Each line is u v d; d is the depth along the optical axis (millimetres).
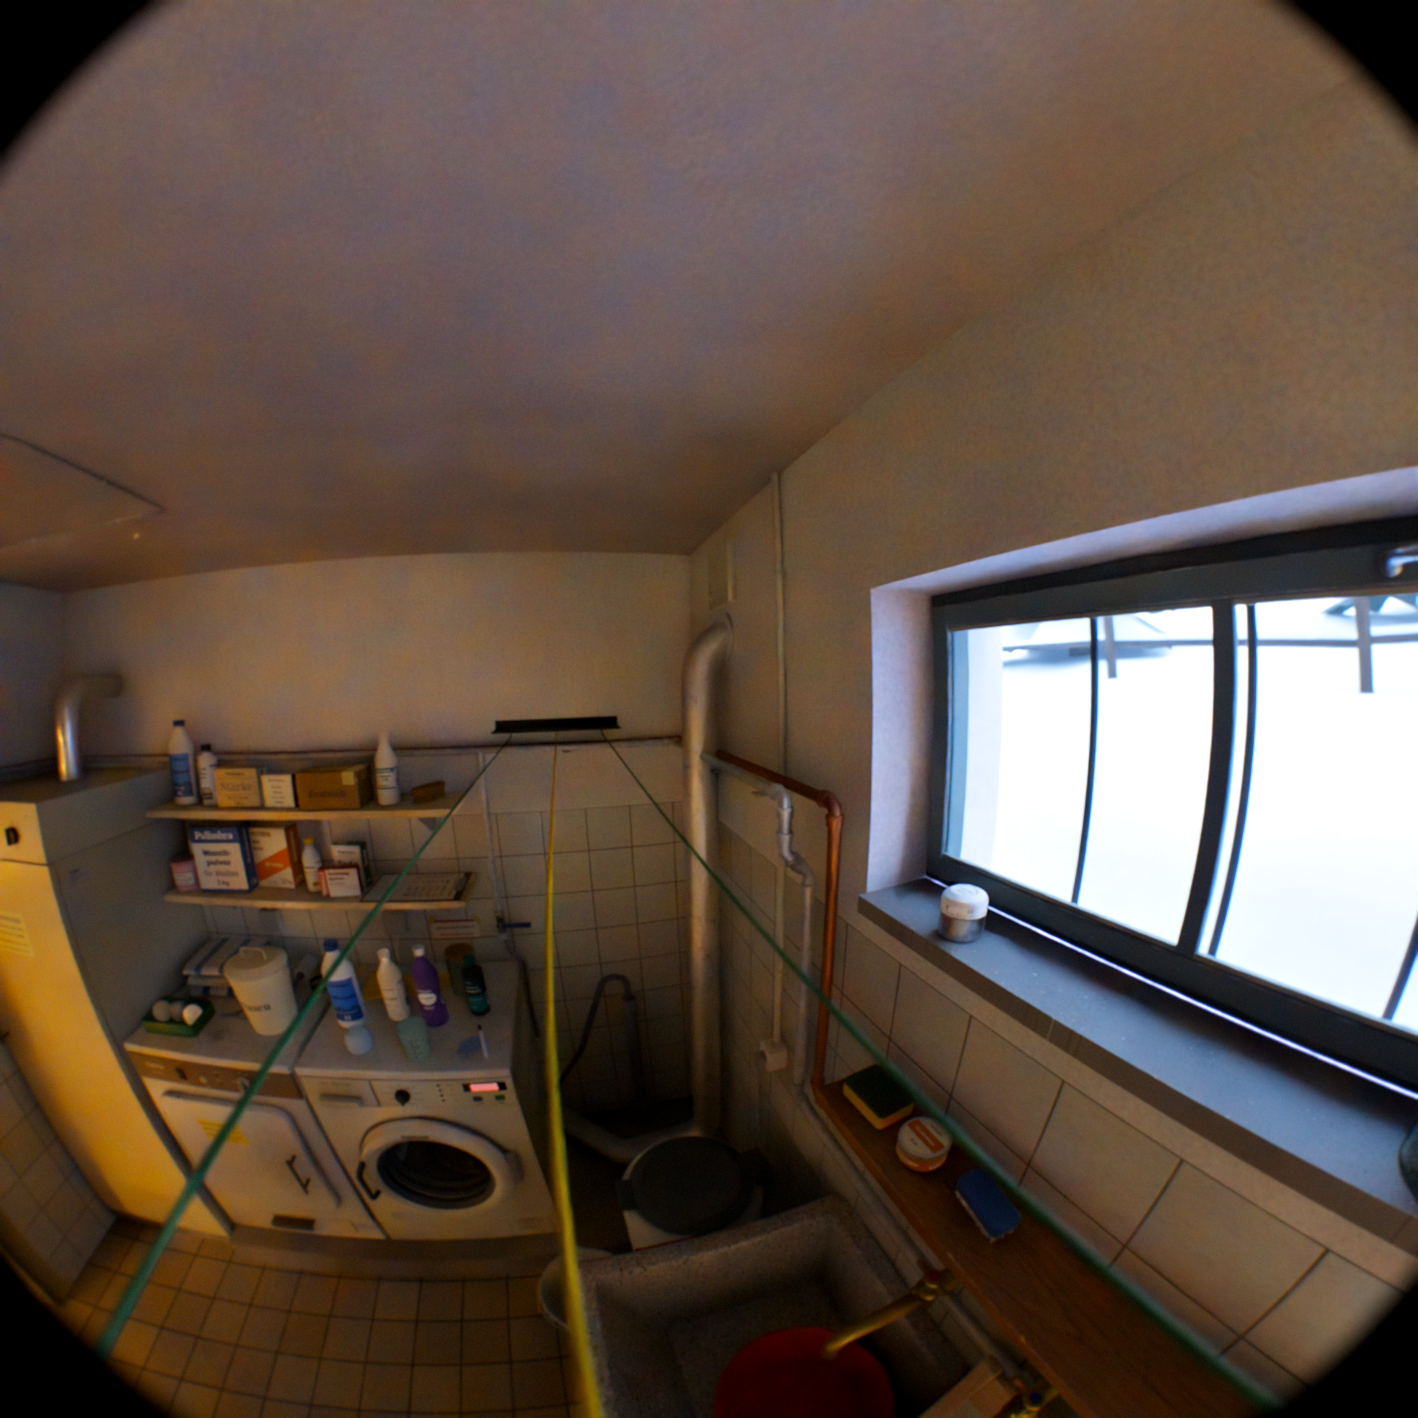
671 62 163
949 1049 517
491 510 1070
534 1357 610
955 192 260
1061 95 142
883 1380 355
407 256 304
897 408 590
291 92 107
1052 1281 229
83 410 280
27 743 702
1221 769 311
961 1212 349
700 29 139
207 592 1107
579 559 1531
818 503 821
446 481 866
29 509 385
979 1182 363
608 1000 1624
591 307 437
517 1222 964
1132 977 386
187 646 1089
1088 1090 319
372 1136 809
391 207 242
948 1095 504
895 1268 521
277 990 883
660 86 182
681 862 1691
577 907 1579
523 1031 1291
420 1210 823
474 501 998
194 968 880
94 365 232
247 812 1014
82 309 161
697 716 1263
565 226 314
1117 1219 236
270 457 598
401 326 403
